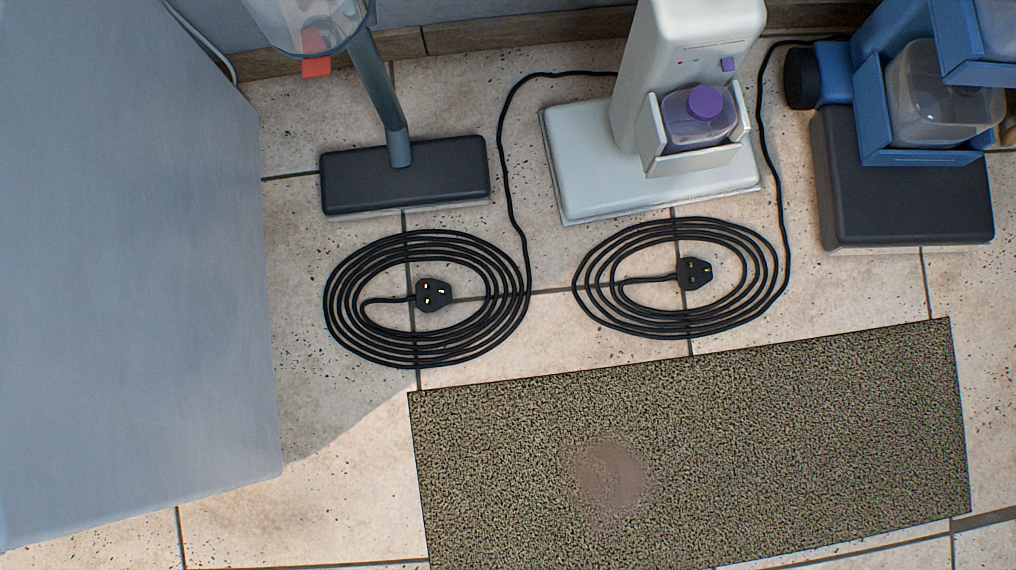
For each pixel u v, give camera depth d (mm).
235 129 1166
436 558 1245
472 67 1350
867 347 1284
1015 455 1267
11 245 559
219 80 1104
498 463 1263
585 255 1310
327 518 1259
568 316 1299
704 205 1321
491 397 1276
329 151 1332
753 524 1250
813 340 1288
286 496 1263
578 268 1301
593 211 1280
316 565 1253
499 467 1263
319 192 1323
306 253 1311
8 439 524
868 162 1213
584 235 1314
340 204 1272
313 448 1273
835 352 1284
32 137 598
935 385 1276
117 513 680
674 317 1291
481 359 1290
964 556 1246
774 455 1264
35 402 570
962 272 1307
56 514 574
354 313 1293
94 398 670
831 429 1268
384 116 1167
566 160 1284
